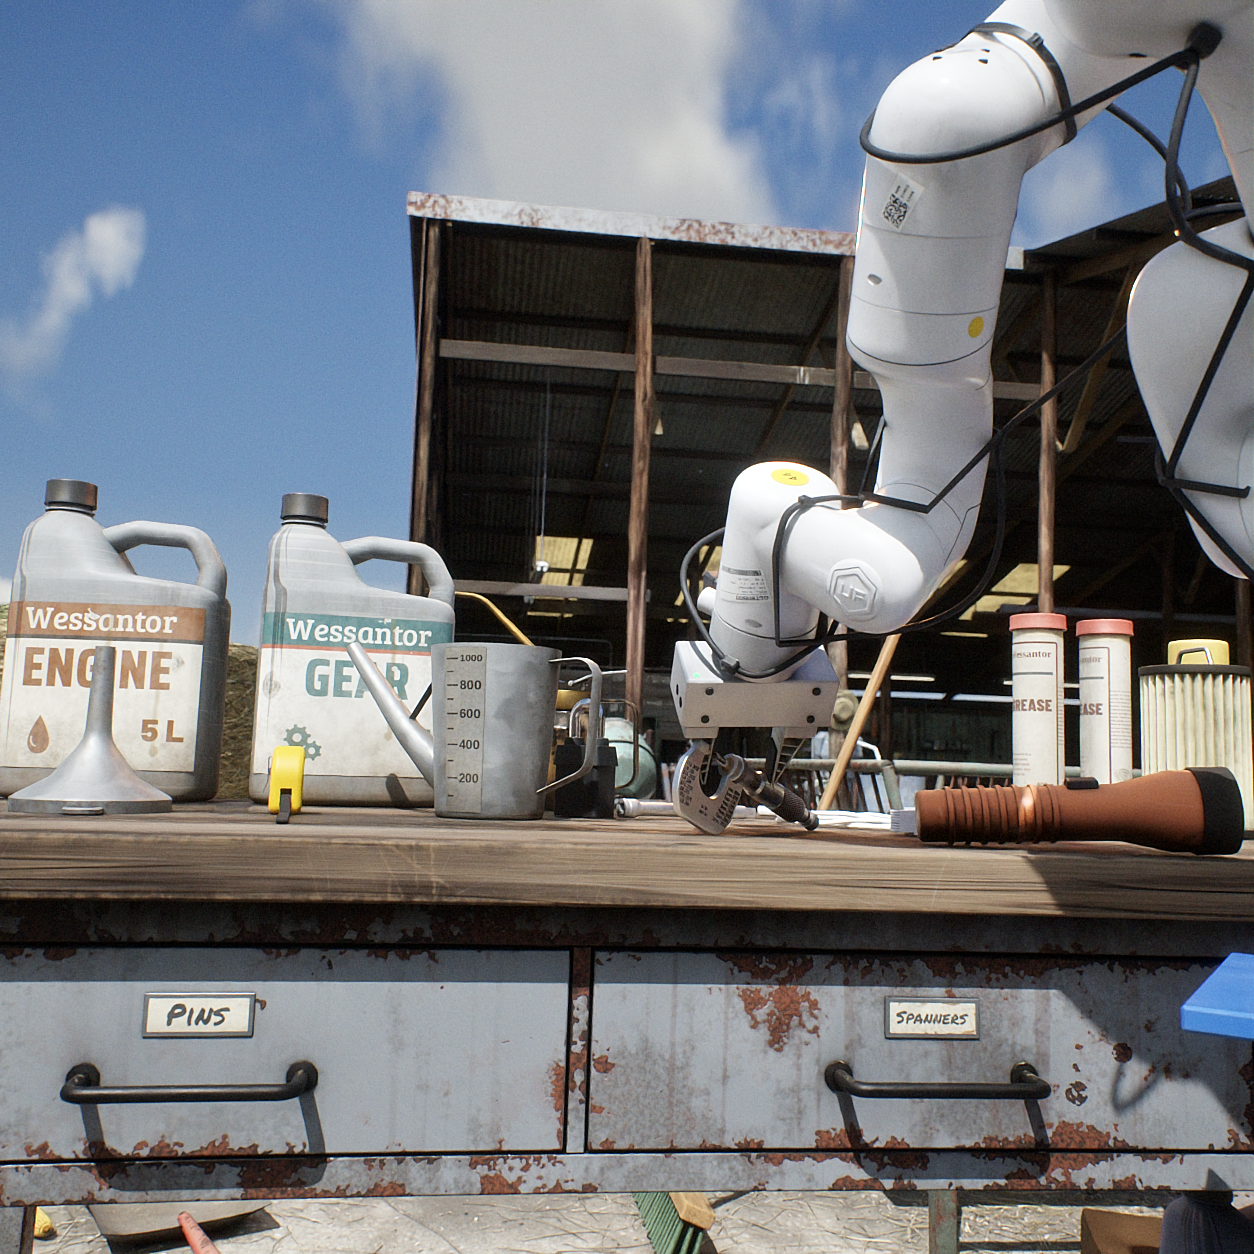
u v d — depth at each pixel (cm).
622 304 1153.5
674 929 81.3
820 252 1049.8
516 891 76.4
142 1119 75.5
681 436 1389.1
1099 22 56.8
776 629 81.7
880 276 68.0
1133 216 910.8
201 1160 76.0
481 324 1180.0
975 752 2291.2
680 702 87.8
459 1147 77.8
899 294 67.7
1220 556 69.4
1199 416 66.8
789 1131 80.7
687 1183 79.7
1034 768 132.9
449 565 1679.6
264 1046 76.9
